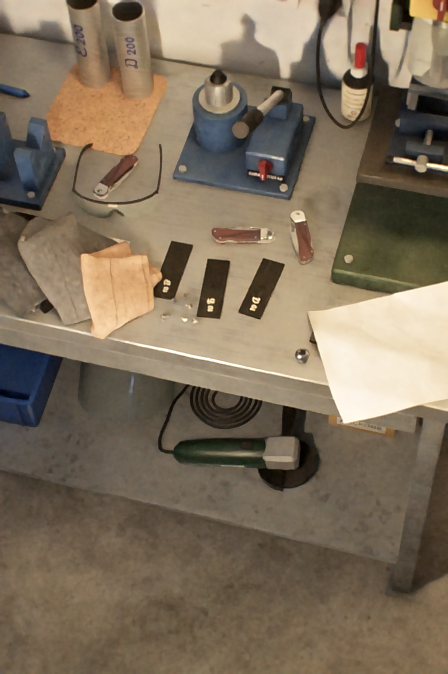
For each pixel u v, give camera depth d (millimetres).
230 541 2855
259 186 2250
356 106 2304
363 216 2173
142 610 2772
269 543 2848
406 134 2035
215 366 2076
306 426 2830
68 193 2276
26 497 2939
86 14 2261
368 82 2179
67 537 2877
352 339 2056
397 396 2009
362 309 2104
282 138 2228
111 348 2121
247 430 2831
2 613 2782
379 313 2096
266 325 2097
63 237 2130
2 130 2238
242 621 2748
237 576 2807
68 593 2801
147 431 2840
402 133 2035
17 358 2959
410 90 2054
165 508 2744
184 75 2430
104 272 2124
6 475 2973
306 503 2724
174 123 2361
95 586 2808
